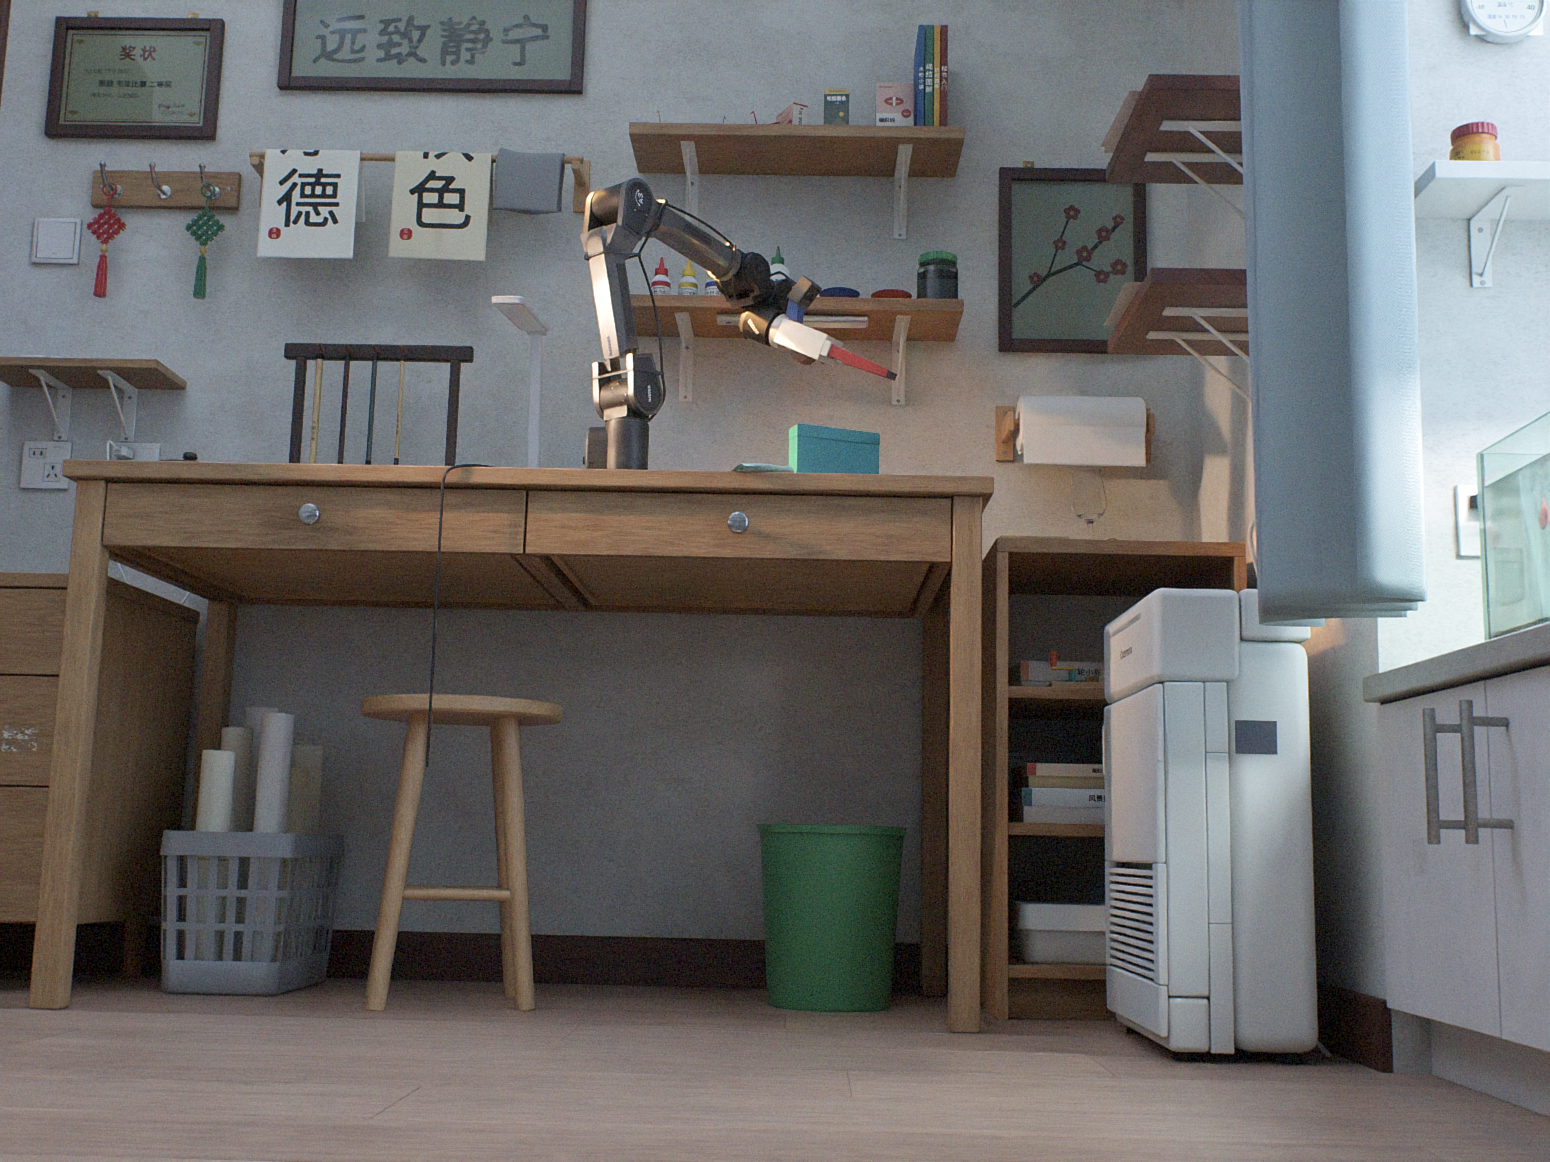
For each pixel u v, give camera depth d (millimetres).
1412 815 1785
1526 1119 1536
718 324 2814
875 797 2798
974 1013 2151
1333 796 2074
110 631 2492
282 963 2438
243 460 2912
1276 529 1794
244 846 2435
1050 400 2788
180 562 2465
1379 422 1730
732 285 2548
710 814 2798
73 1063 1680
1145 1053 1975
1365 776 1958
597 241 2327
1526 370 1971
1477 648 1585
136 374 2840
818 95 3001
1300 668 1962
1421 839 1758
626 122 2999
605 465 2322
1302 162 1843
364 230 2976
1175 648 1966
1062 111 2987
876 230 2958
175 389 2930
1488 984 1580
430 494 2281
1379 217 1771
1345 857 2024
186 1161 1194
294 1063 1718
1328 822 2092
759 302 2628
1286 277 1830
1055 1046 2025
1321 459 1786
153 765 2667
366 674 2847
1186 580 2638
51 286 2970
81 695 2240
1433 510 1947
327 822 2808
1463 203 1953
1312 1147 1361
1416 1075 1832
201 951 2456
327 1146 1264
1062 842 2752
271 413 2925
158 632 2677
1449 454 1957
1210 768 1943
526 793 2810
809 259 2951
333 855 2649
